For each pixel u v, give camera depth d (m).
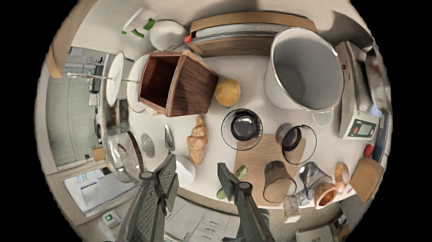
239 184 0.102
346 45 0.078
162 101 0.229
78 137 0.717
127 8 0.108
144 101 0.197
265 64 0.249
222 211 1.377
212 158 0.330
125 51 0.332
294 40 0.117
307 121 0.221
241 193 0.087
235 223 1.068
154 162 0.446
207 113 0.322
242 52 0.252
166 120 0.385
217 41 0.209
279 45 0.133
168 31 0.197
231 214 1.312
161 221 0.065
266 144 0.265
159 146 0.416
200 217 1.184
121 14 0.118
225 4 0.159
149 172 0.089
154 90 0.236
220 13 0.196
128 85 0.420
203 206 1.491
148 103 0.192
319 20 0.095
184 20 0.223
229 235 0.852
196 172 0.359
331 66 0.089
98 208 0.715
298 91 0.223
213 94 0.310
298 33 0.096
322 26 0.107
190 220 1.100
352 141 0.142
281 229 0.993
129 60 1.258
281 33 0.100
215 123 0.316
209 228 0.981
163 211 0.082
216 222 1.100
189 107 0.220
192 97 0.217
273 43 0.106
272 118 0.258
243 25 0.182
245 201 0.075
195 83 0.207
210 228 0.982
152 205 0.060
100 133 0.882
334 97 0.088
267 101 0.259
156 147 0.424
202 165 0.347
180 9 0.173
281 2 0.108
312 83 0.170
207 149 0.334
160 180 0.090
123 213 1.086
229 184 0.105
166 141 0.382
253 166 0.282
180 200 1.506
